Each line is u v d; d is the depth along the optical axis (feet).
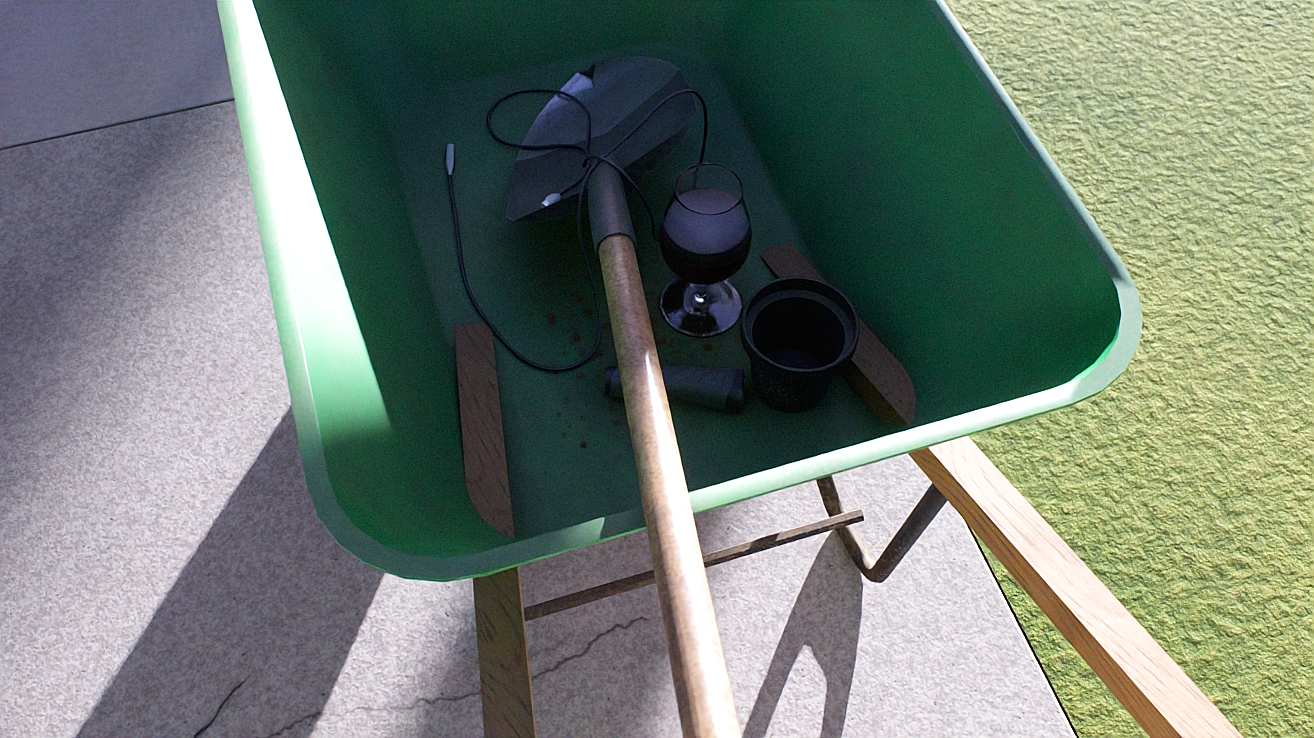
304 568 4.858
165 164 6.072
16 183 5.999
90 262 5.723
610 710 4.542
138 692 4.575
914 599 4.792
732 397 3.787
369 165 4.154
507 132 4.555
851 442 3.814
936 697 4.573
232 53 3.532
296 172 3.472
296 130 3.637
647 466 2.686
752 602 4.783
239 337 5.485
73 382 5.348
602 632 4.712
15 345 5.457
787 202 4.337
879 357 3.839
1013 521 3.362
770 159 4.425
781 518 4.988
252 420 5.242
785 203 4.343
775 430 3.837
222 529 4.953
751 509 5.011
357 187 3.922
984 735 4.494
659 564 2.462
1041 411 2.861
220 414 5.259
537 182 4.227
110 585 4.815
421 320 3.896
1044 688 4.594
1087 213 3.203
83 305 5.583
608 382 3.830
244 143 3.333
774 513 5.001
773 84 4.396
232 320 5.538
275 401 5.296
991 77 3.487
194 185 5.995
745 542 4.570
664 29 4.784
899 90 3.788
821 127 4.148
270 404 5.288
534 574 4.847
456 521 3.271
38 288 5.637
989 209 3.458
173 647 4.674
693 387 3.802
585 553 4.898
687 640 2.281
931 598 4.795
